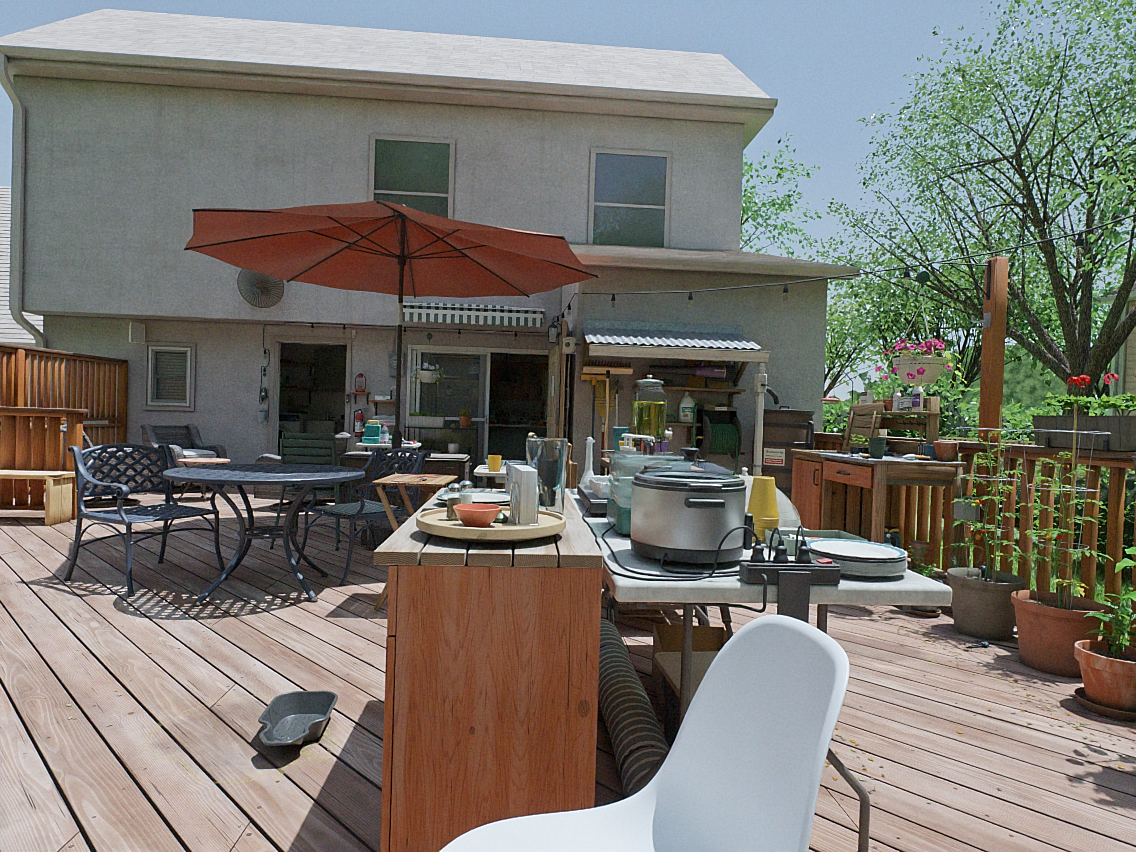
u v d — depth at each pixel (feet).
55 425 20.231
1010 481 12.910
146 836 5.569
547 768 4.716
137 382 30.788
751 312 21.934
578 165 30.690
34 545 16.465
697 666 7.232
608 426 21.654
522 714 4.697
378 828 5.778
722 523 5.189
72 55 27.746
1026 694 9.153
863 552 5.427
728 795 3.192
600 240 30.799
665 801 3.424
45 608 11.539
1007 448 12.804
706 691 3.348
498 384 43.926
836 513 16.080
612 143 30.787
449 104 30.216
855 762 7.179
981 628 11.522
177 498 25.380
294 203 29.795
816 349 22.117
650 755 6.177
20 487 20.126
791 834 2.714
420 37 36.339
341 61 30.337
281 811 5.976
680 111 30.216
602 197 30.771
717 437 20.746
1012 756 7.419
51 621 10.877
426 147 30.149
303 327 31.289
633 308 21.646
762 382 19.653
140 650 9.814
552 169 30.607
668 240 30.958
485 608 4.665
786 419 20.095
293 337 31.211
